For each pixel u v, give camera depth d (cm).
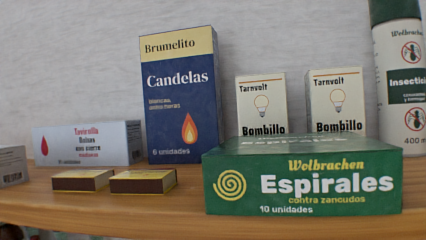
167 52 34.8
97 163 37.5
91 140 37.5
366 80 36.8
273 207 15.7
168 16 42.4
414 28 27.2
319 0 37.5
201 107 34.1
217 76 35.4
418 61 27.3
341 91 29.0
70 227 19.3
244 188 16.1
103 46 45.2
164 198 20.7
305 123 39.0
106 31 45.0
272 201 15.7
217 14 40.8
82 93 46.7
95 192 23.4
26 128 50.2
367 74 36.7
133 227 18.1
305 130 39.0
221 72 41.2
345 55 37.2
